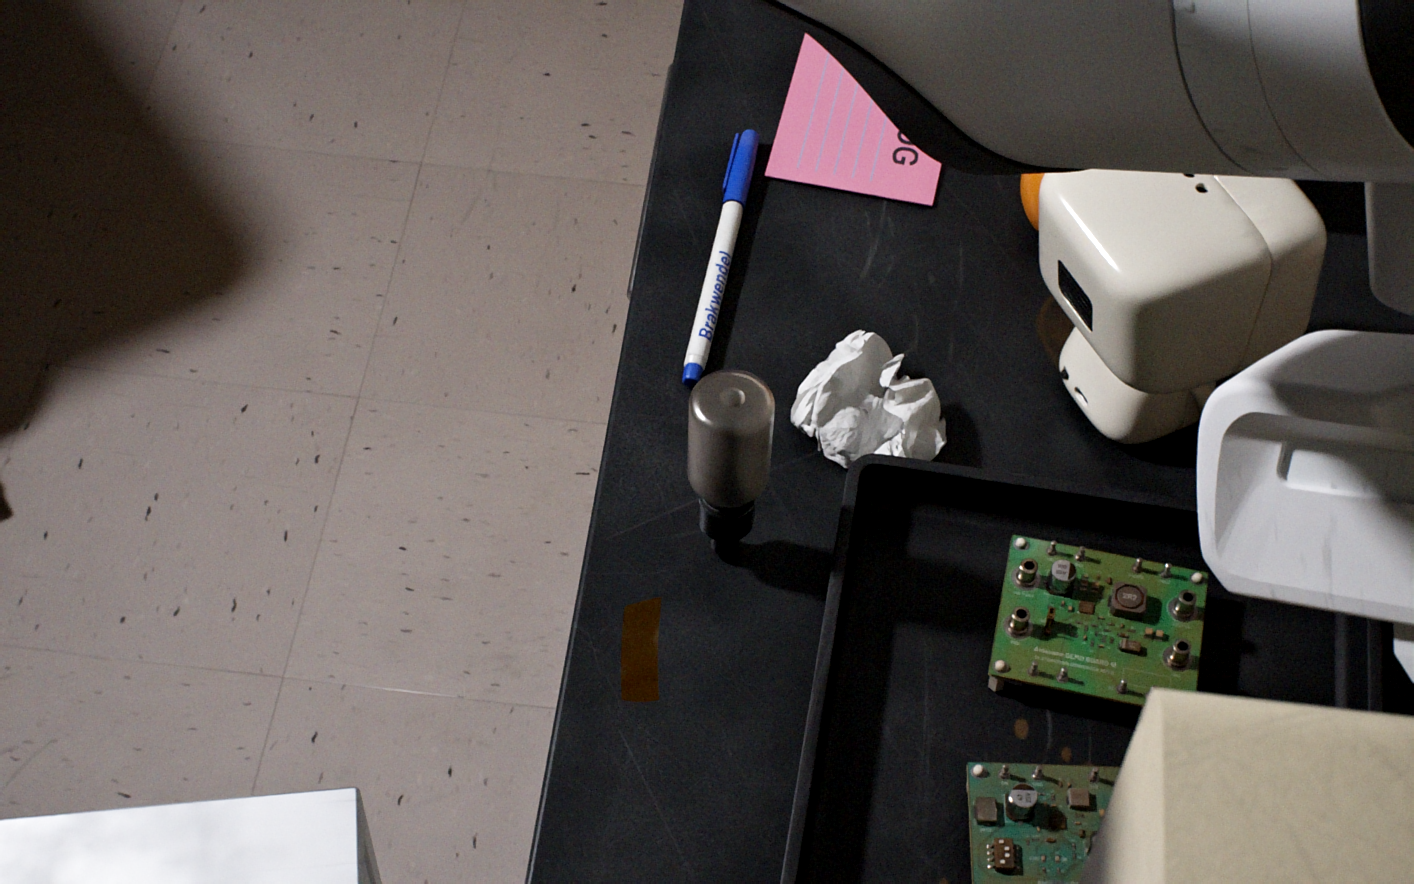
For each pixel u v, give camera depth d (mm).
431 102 2245
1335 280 932
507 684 1835
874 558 838
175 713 1813
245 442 1981
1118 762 788
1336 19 433
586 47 2297
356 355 2044
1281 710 180
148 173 2178
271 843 843
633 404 885
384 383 2025
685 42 1012
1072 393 878
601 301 2089
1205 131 475
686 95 991
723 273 917
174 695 1823
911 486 846
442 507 1942
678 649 816
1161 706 179
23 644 1850
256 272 2103
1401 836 172
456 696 1827
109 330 2056
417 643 1857
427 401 2013
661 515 852
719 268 917
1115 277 768
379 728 1808
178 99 2241
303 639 1858
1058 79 491
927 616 823
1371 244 564
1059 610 809
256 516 1933
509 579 1898
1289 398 597
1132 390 846
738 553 842
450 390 2021
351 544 1917
